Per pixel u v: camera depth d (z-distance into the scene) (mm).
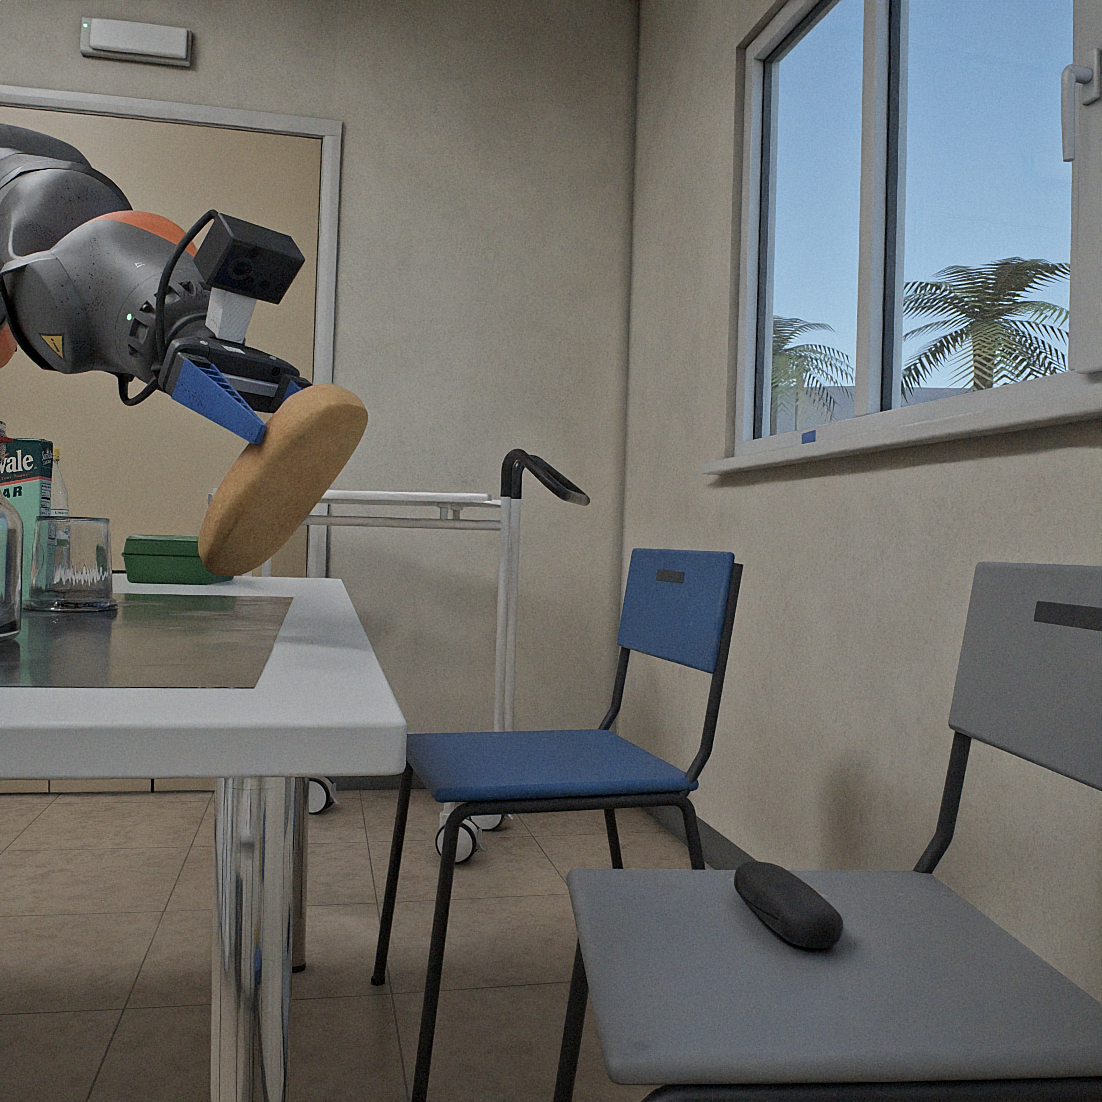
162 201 2987
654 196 3107
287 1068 495
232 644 717
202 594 1286
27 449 1046
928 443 1646
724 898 984
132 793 2999
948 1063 679
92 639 716
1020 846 1403
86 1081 1409
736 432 2499
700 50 2743
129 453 2979
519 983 1800
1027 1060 682
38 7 2892
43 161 943
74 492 2944
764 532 2267
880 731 1771
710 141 2654
